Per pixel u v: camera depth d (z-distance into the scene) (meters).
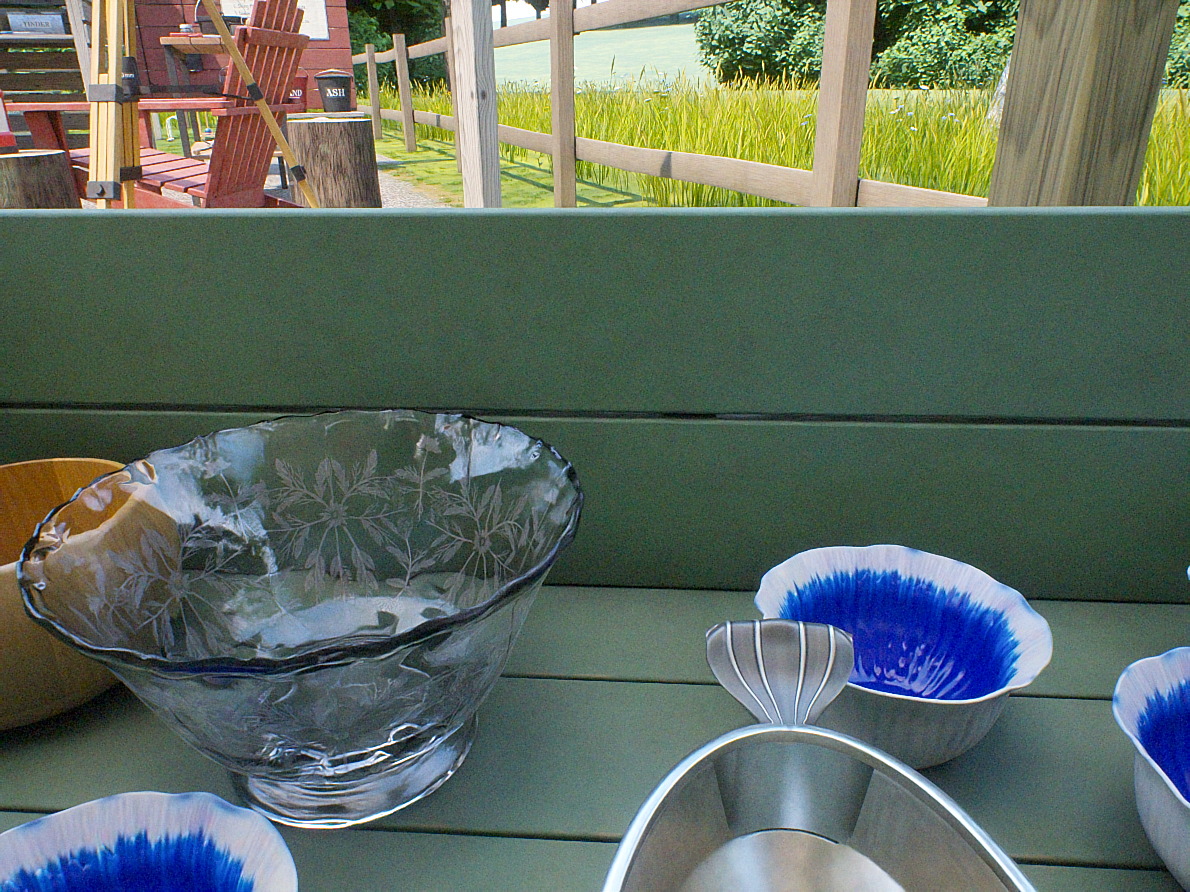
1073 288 0.426
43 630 0.374
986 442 0.461
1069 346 0.437
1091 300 0.428
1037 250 0.420
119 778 0.377
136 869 0.279
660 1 3.281
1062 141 0.746
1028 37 0.763
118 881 0.280
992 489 0.471
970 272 0.427
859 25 2.181
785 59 48.194
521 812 0.357
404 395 0.475
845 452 0.469
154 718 0.413
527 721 0.408
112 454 0.503
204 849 0.277
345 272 0.450
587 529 0.499
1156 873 0.326
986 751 0.386
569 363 0.461
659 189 4.121
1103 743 0.390
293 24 3.122
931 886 0.256
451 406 0.476
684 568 0.505
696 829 0.273
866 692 0.326
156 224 0.448
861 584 0.425
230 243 0.449
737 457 0.475
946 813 0.252
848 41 2.186
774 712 0.293
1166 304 0.426
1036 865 0.331
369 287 0.453
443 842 0.343
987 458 0.464
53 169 2.472
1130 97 0.739
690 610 0.492
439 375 0.469
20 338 0.479
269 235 0.446
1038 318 0.433
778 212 0.423
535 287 0.446
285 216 0.442
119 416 0.493
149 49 6.089
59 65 6.086
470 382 0.469
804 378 0.454
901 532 0.485
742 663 0.307
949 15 42.694
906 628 0.423
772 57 47.975
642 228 0.430
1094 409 0.449
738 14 47.897
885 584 0.423
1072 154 0.742
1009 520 0.477
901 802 0.268
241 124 3.018
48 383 0.488
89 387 0.488
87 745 0.397
